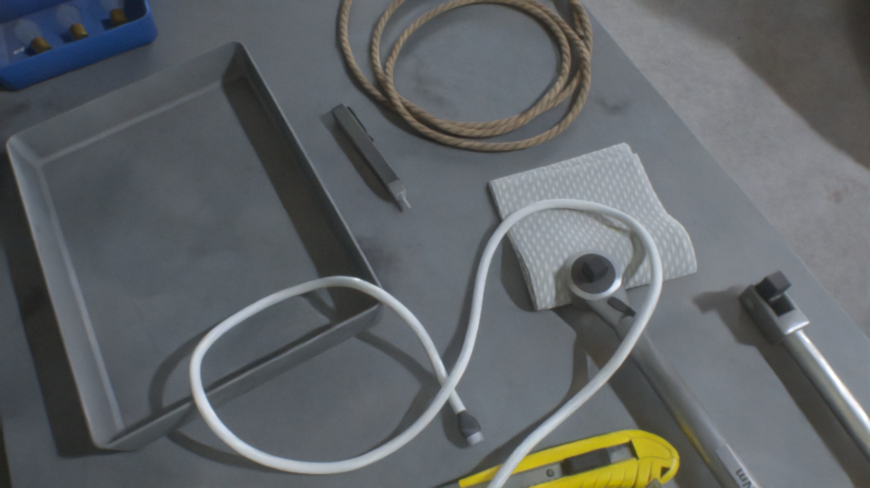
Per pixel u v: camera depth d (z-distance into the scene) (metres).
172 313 0.526
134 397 0.496
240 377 0.461
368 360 0.502
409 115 0.592
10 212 0.584
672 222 0.518
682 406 0.446
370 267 0.494
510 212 0.548
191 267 0.544
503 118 0.598
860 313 1.369
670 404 0.451
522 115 0.589
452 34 0.648
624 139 0.580
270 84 0.633
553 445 0.466
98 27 0.677
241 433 0.483
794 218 1.477
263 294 0.528
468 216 0.554
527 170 0.571
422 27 0.655
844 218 1.470
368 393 0.491
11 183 0.599
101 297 0.536
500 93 0.611
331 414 0.485
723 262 0.521
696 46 1.720
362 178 0.578
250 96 0.623
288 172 0.581
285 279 0.533
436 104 0.610
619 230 0.523
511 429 0.472
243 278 0.536
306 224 0.556
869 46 1.686
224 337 0.514
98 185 0.587
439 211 0.558
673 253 0.504
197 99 0.625
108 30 0.631
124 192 0.582
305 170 0.568
